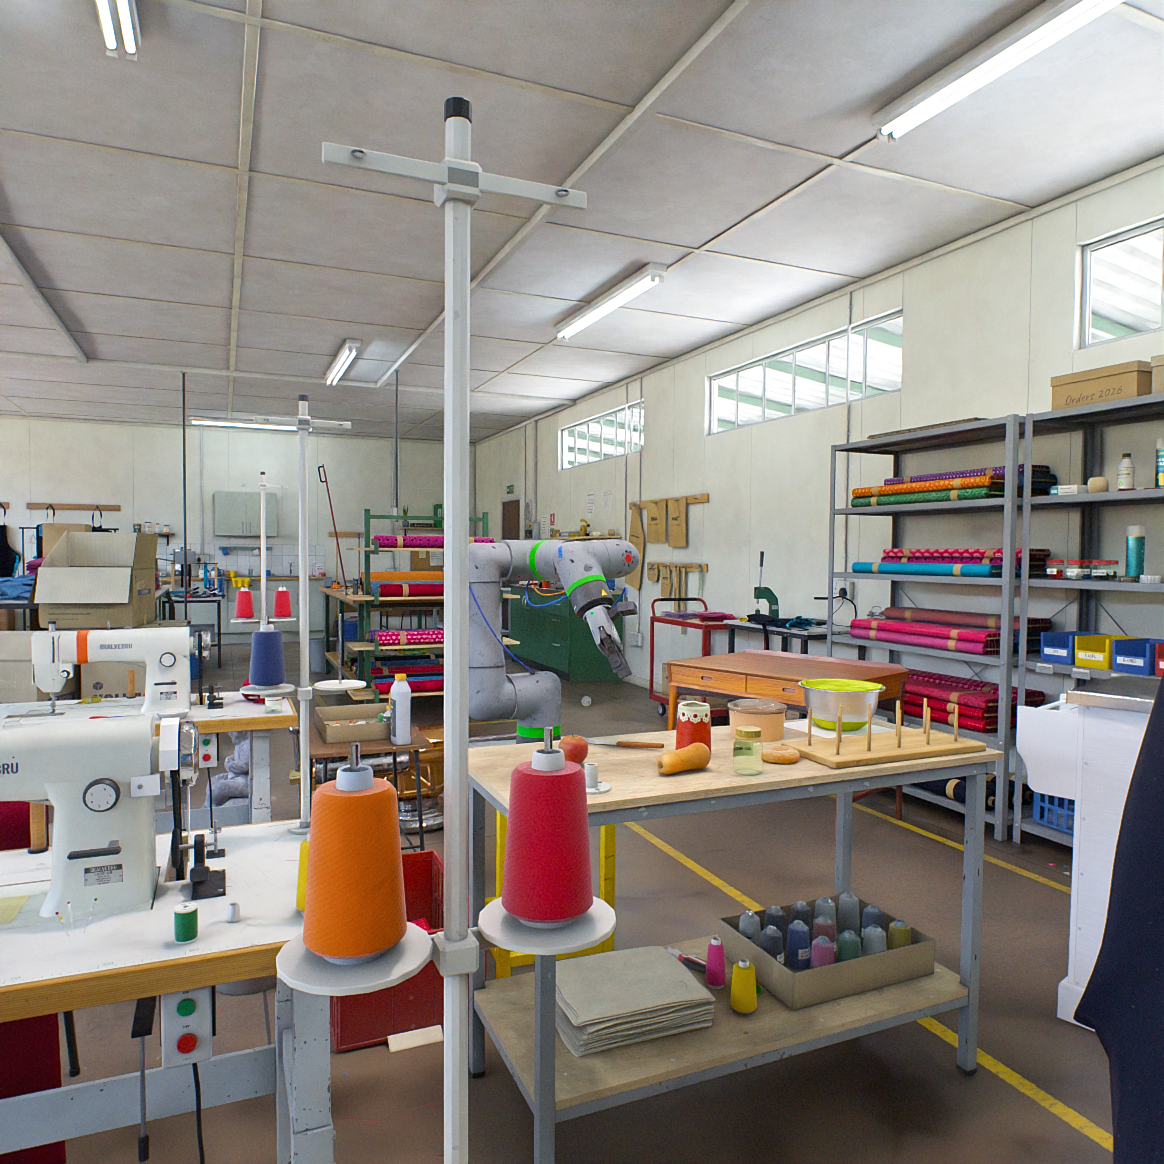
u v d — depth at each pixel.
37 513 10.866
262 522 3.043
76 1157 1.731
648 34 2.761
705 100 3.164
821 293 5.499
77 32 2.759
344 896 0.497
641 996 1.853
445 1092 0.554
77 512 11.047
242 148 3.550
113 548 5.366
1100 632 3.825
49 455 10.894
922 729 2.199
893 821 4.003
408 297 5.665
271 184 3.920
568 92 3.106
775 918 2.184
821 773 1.817
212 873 1.339
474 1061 2.017
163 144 3.532
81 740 1.205
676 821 3.982
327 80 3.045
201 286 5.450
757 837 3.765
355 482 12.467
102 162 3.698
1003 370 4.290
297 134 3.445
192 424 11.466
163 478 11.441
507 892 0.563
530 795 0.552
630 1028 1.790
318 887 0.501
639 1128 1.844
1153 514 3.600
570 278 5.248
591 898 0.571
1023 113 3.224
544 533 10.411
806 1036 1.838
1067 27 2.569
